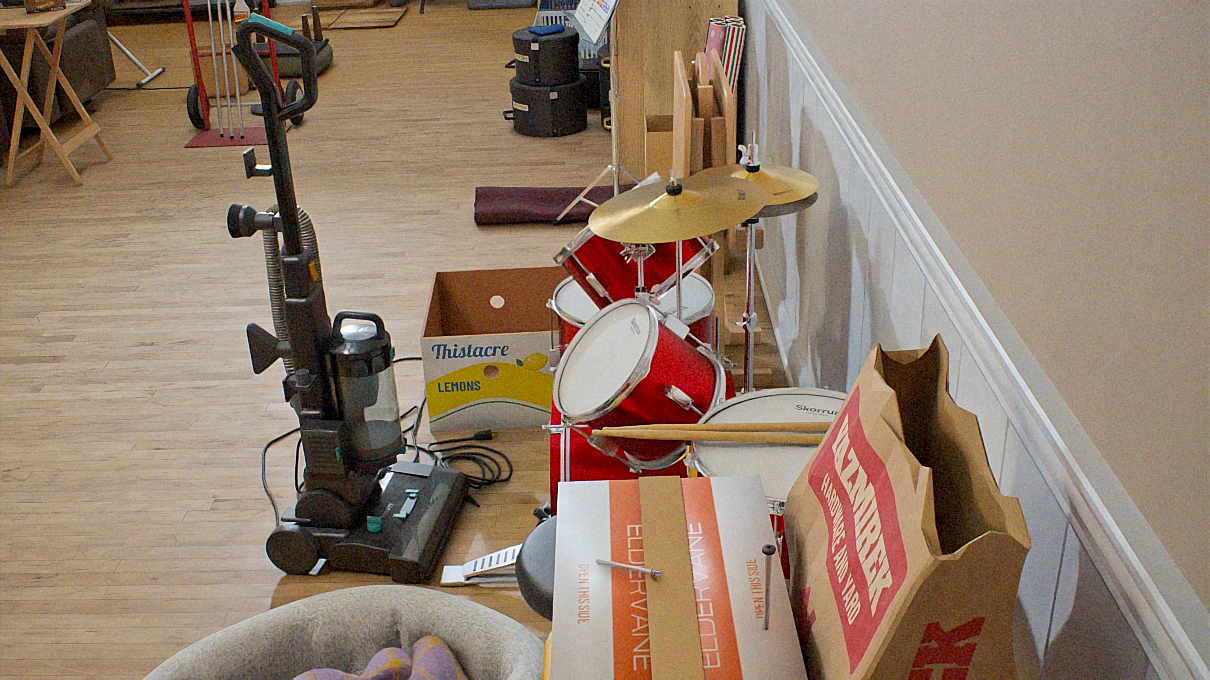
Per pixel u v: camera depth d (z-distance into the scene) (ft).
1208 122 2.912
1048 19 4.004
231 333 11.384
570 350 6.438
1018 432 4.249
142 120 18.550
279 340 7.795
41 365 10.902
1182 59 3.038
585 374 6.215
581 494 4.522
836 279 8.089
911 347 5.976
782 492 5.255
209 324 11.586
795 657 3.667
